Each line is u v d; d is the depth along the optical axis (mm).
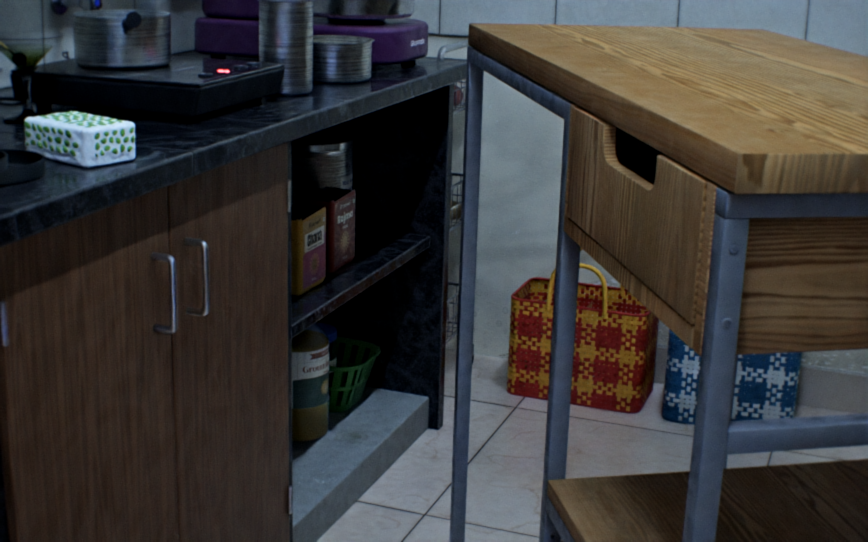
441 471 2718
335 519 2474
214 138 1782
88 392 1571
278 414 2094
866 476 1626
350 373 2752
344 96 2184
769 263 1091
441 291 2835
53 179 1507
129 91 1901
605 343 3240
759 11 2931
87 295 1544
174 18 2685
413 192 2799
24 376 1444
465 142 2040
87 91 1928
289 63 2147
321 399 2641
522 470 2733
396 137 2780
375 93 2245
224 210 1840
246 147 1826
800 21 2904
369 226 2857
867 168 1041
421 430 2889
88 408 1575
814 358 3100
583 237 1427
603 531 1470
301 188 2676
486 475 2705
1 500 1445
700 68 1538
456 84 2996
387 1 2508
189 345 1793
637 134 1249
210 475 1898
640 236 1239
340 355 2967
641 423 2997
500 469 2735
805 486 1595
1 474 1440
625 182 1278
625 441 2894
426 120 2746
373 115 2786
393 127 2777
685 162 1128
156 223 1672
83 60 1995
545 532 1621
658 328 3224
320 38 2421
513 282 3333
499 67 1802
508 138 3239
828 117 1209
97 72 1957
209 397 1866
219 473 1924
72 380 1535
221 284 1859
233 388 1934
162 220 1685
